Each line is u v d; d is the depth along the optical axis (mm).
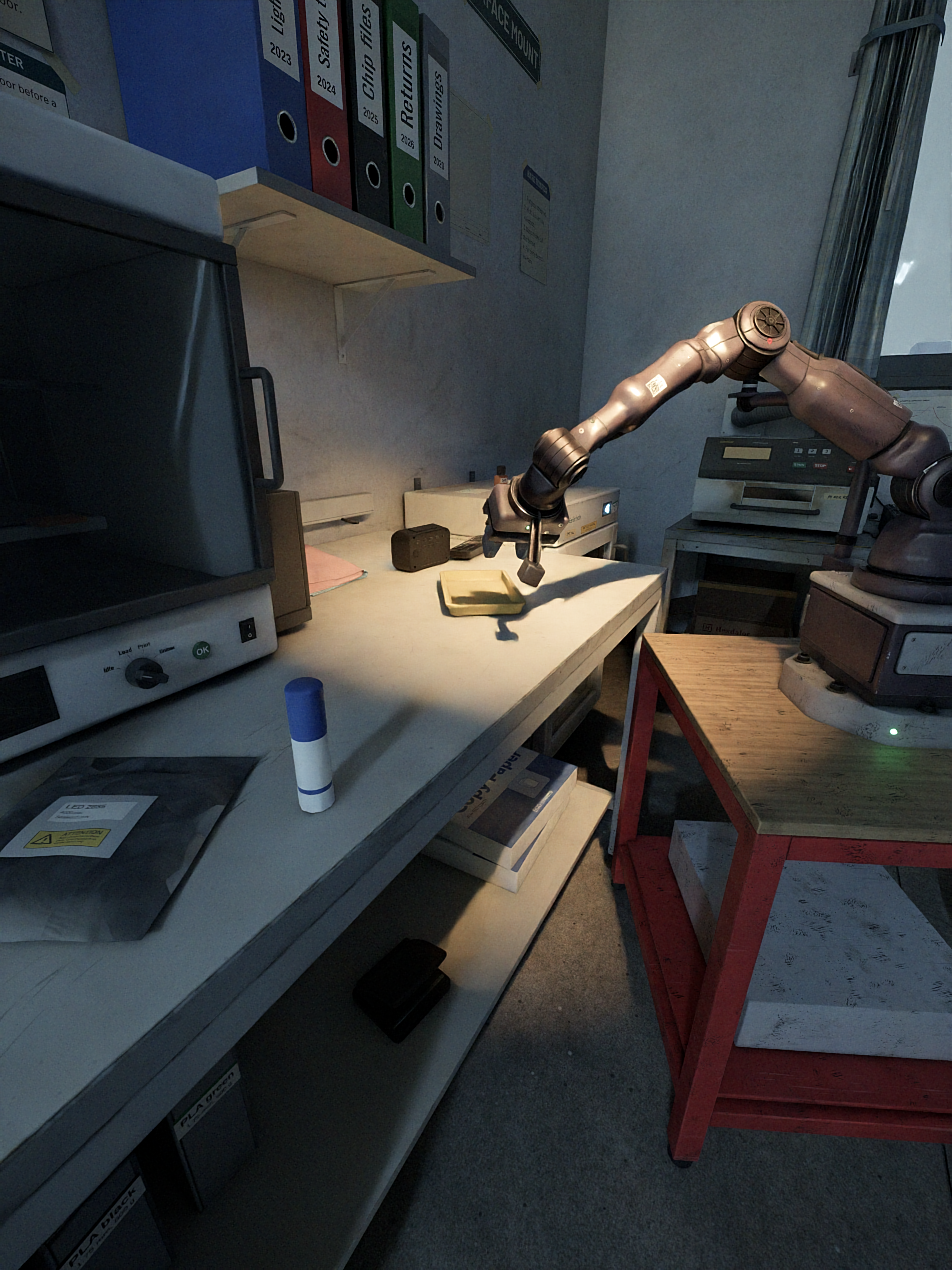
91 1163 231
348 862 348
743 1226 722
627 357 2278
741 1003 647
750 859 570
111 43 750
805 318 1861
